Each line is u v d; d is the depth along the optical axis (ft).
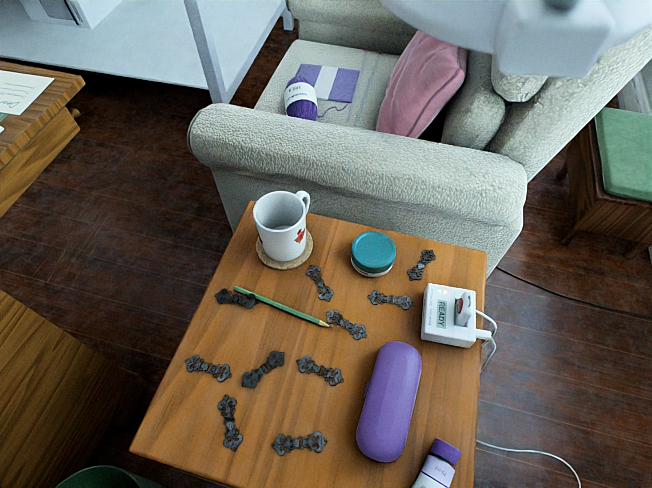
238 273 2.193
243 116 2.699
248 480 1.655
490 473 3.312
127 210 4.818
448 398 1.836
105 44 5.407
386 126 3.021
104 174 5.140
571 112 2.143
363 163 2.491
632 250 4.348
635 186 3.647
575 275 4.343
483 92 2.451
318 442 1.727
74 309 4.108
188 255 4.470
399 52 4.018
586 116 2.172
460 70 2.443
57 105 2.183
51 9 5.492
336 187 2.620
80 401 2.827
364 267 2.116
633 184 3.654
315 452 1.713
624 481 3.283
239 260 2.239
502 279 4.313
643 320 4.058
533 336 3.962
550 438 3.458
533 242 4.578
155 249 4.513
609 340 3.942
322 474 1.668
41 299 4.169
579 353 3.869
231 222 3.452
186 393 1.845
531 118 2.274
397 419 1.667
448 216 2.602
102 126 5.643
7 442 2.285
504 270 4.352
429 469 1.595
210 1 6.051
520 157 2.475
